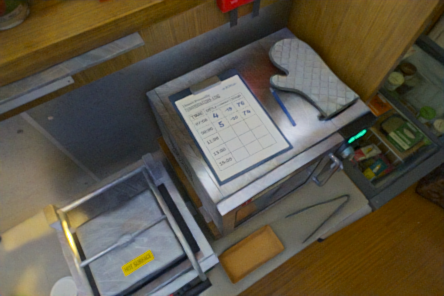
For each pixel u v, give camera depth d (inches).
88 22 14.09
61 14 14.34
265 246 40.29
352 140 32.47
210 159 28.73
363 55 30.98
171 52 32.12
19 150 31.26
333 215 42.38
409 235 76.48
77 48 14.33
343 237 76.25
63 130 32.45
